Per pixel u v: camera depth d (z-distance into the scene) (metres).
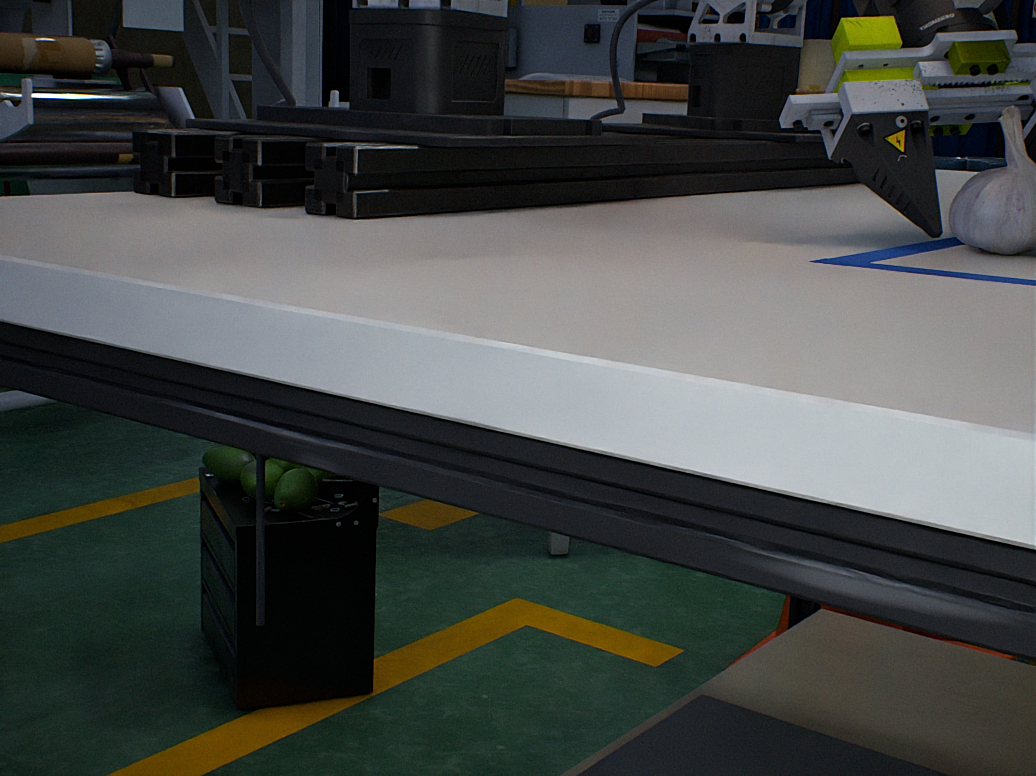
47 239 0.621
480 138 0.815
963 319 0.495
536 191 0.898
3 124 2.669
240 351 0.483
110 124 3.357
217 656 2.111
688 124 1.250
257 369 0.479
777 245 0.723
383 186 0.791
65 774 1.780
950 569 0.358
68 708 1.964
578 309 0.483
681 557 0.398
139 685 2.045
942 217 0.947
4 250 0.578
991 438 0.329
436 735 1.923
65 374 0.566
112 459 3.235
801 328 0.462
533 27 7.384
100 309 0.527
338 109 0.932
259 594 1.125
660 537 0.401
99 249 0.594
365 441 0.477
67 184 3.938
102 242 0.619
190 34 6.740
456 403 0.427
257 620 1.130
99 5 15.108
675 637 2.305
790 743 0.857
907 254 0.702
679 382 0.378
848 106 0.724
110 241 0.624
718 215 0.894
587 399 0.398
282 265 0.567
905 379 0.383
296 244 0.642
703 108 1.273
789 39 1.269
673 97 2.515
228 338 0.486
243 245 0.630
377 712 1.987
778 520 0.378
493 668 2.153
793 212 0.941
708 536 0.393
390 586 2.486
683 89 2.515
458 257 0.618
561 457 0.419
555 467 0.421
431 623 2.323
